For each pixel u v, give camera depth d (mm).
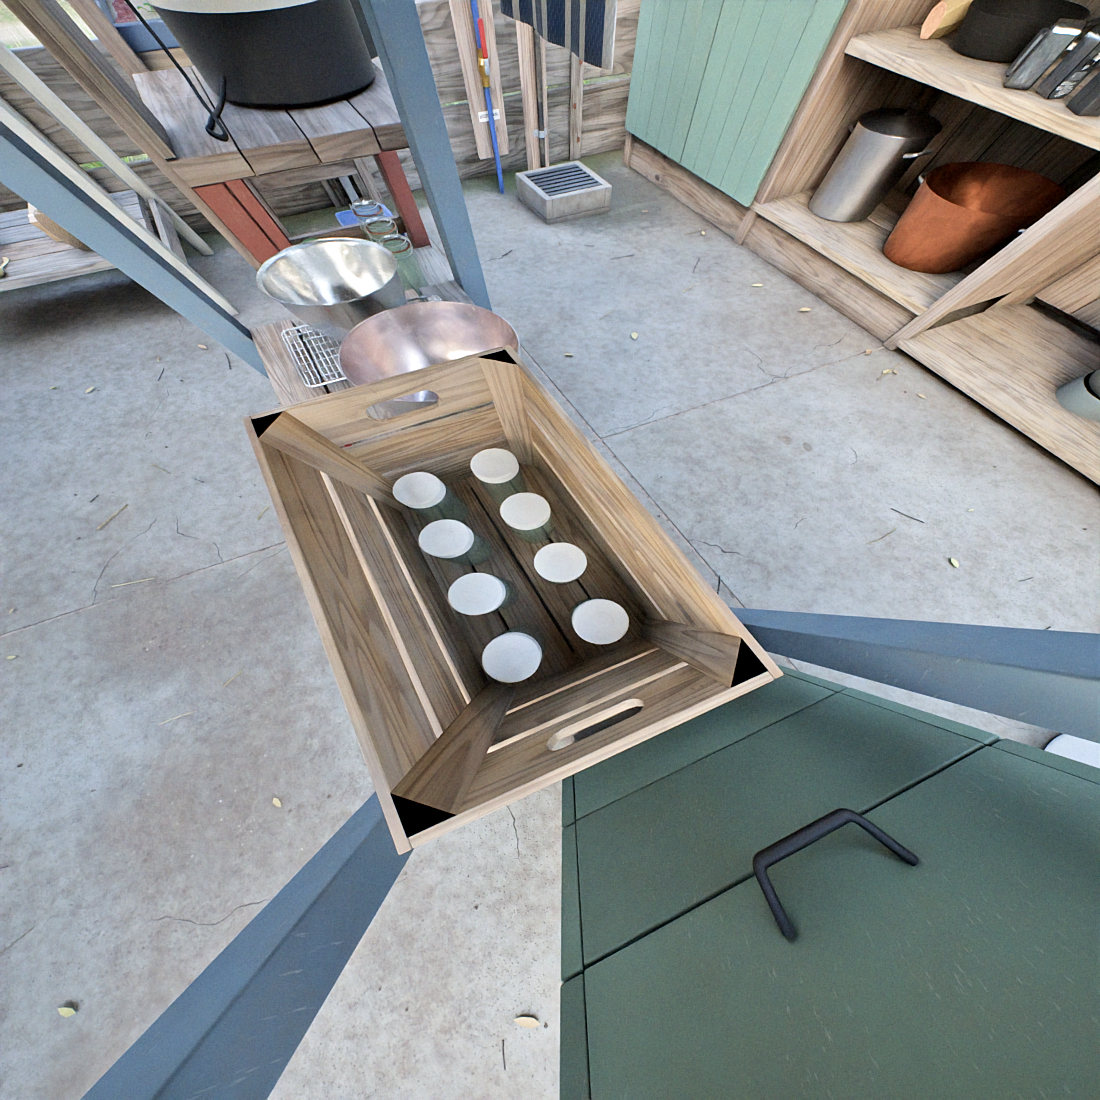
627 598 426
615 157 1321
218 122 456
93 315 982
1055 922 154
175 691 601
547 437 342
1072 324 953
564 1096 160
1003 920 161
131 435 816
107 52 793
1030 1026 130
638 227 1141
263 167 484
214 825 526
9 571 687
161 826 526
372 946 475
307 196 1145
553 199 1082
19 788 547
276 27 438
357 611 236
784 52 760
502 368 289
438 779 188
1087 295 842
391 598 293
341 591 232
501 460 377
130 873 506
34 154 375
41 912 490
